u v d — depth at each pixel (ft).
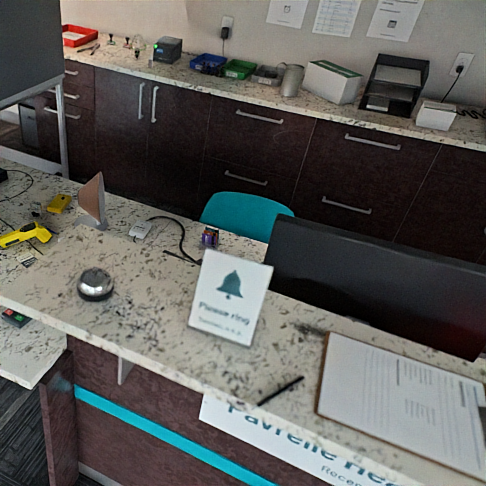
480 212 8.082
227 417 3.961
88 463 5.640
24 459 6.048
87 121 10.523
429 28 8.562
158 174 10.449
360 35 9.030
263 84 9.190
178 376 3.015
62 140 10.130
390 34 8.830
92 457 5.513
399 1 8.534
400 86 8.699
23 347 4.377
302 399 2.916
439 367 3.205
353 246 3.725
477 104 8.860
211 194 10.124
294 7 9.239
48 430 4.643
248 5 9.563
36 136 12.511
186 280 3.702
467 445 2.768
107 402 4.690
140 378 4.256
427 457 2.689
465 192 8.009
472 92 8.795
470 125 8.097
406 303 3.832
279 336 3.309
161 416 4.434
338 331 3.397
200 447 4.383
